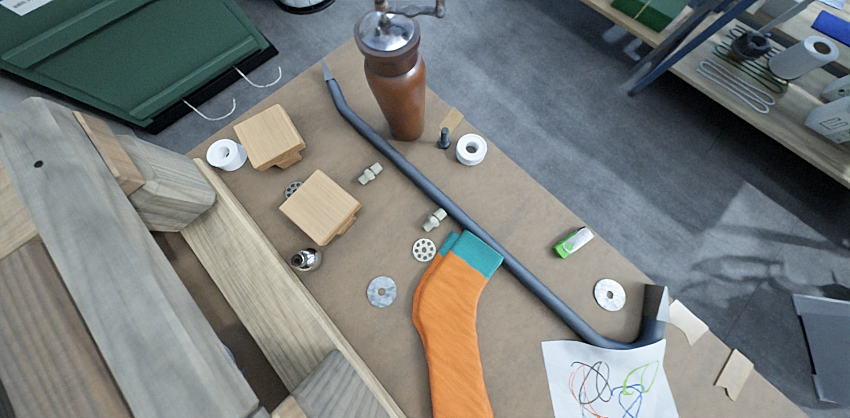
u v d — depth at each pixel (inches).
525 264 10.85
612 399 9.43
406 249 11.03
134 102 39.65
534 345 9.97
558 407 9.36
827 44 37.26
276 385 9.58
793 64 38.64
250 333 9.38
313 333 9.38
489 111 47.02
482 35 52.25
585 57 50.63
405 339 10.03
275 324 9.47
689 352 9.90
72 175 6.16
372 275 10.72
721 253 39.61
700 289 38.09
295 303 9.68
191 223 10.57
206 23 39.01
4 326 5.21
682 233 40.51
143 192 8.00
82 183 6.10
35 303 5.34
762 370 35.06
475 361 9.25
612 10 44.84
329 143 12.51
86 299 5.36
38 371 4.98
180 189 9.00
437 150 12.40
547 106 47.33
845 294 37.89
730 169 43.69
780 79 40.59
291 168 12.12
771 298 37.73
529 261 10.89
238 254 10.21
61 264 5.56
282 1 52.51
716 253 39.61
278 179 11.96
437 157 12.29
